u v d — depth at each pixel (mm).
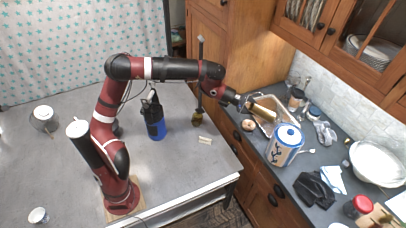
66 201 1128
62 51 1557
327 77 1310
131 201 1118
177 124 1546
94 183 1212
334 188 1039
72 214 1081
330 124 1354
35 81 1615
